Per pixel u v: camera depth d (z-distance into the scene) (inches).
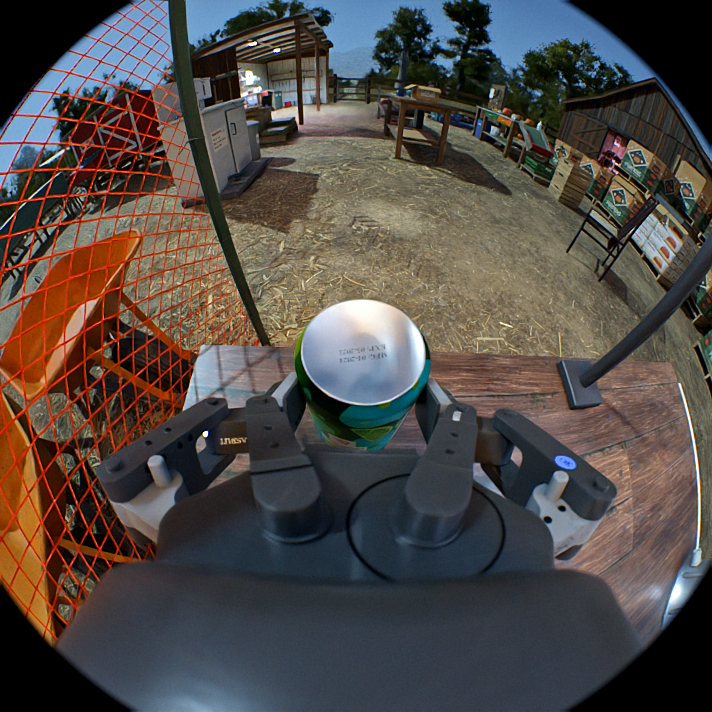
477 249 59.75
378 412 4.37
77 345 15.61
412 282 51.77
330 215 64.89
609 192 95.24
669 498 5.19
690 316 64.10
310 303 48.19
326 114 182.07
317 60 144.31
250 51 116.65
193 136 14.40
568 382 9.01
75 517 22.80
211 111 48.49
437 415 3.98
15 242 58.95
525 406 8.92
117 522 25.24
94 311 15.95
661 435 7.42
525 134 101.19
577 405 8.38
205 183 18.94
